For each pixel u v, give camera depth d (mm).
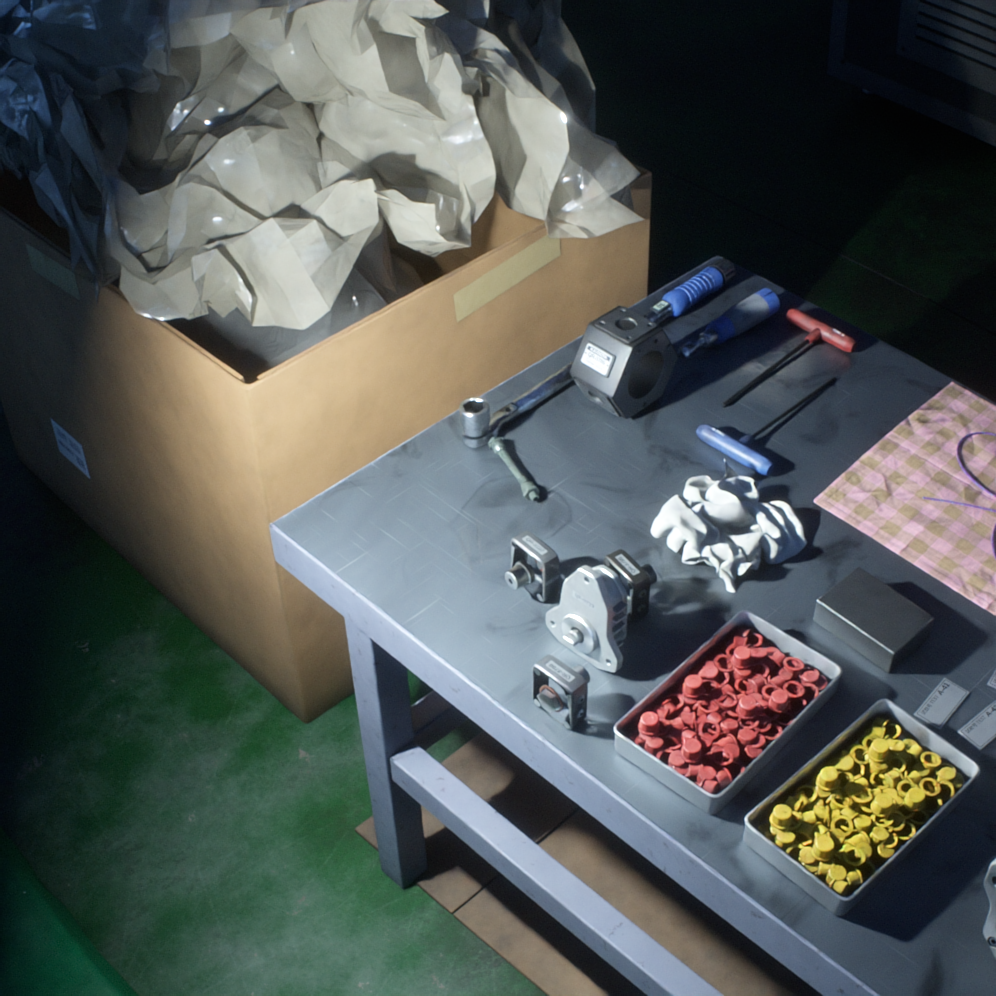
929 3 3020
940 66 3096
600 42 3678
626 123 3330
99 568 2314
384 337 1763
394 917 1828
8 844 1785
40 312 2052
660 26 3751
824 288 2805
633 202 1972
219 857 1904
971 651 1380
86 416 2117
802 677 1342
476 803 1612
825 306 2760
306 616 1935
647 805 1271
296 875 1880
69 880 1880
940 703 1333
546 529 1532
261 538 1832
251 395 1655
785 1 3886
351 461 1839
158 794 1983
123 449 2063
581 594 1353
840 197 3063
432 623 1442
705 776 1265
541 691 1333
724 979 1730
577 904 1509
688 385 1699
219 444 1783
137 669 2153
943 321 2717
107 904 1851
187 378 1757
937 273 2840
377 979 1762
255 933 1816
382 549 1520
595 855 1877
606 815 1310
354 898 1851
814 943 1157
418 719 1703
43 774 2012
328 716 2075
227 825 1942
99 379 1997
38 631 2217
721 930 1782
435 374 1867
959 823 1234
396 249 2548
